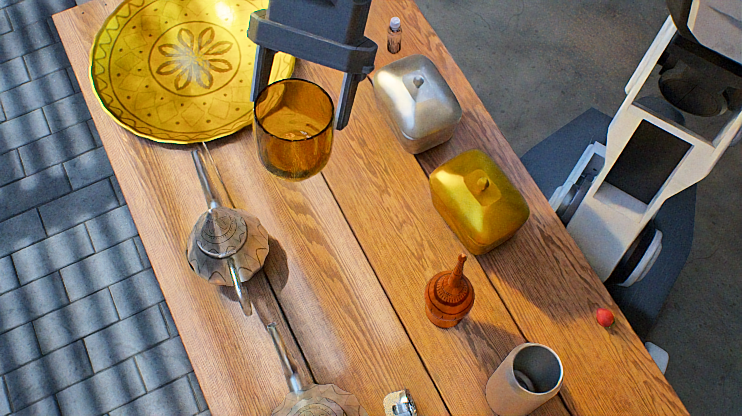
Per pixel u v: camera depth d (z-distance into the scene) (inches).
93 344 69.15
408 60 41.04
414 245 40.40
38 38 84.02
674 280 64.60
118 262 72.62
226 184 42.01
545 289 39.30
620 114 42.26
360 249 40.32
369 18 46.91
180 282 39.51
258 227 38.00
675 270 64.99
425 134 39.67
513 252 40.19
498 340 38.17
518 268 39.80
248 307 35.29
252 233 37.25
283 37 25.29
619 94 80.62
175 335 69.66
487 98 80.44
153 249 40.32
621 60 82.51
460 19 84.97
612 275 47.16
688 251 65.74
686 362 68.26
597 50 83.09
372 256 40.14
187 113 43.78
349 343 38.13
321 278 39.62
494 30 84.30
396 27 43.48
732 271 71.99
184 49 45.70
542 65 82.25
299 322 38.60
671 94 41.90
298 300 39.11
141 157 42.72
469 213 37.11
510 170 42.31
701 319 69.98
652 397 36.91
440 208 39.49
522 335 38.62
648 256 46.48
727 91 39.70
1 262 72.63
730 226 74.00
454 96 40.57
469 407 36.75
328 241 40.52
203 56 45.50
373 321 38.62
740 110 40.18
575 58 82.64
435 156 42.71
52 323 70.00
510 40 83.70
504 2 85.99
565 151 70.04
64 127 79.20
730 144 40.87
